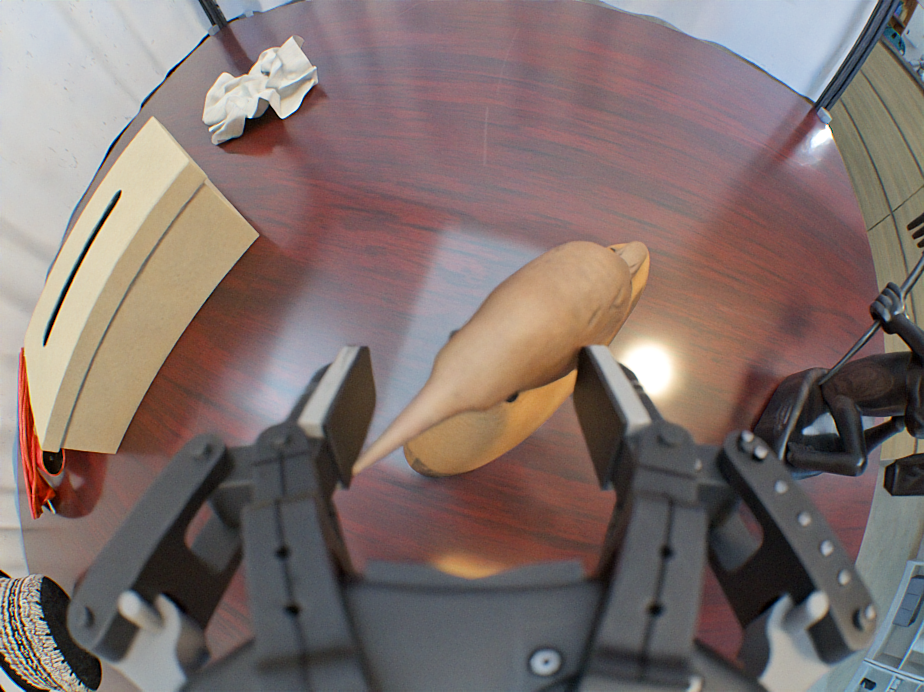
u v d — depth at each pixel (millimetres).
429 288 231
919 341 68
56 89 160
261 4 388
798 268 221
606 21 317
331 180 260
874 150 867
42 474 207
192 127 311
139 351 201
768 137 261
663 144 255
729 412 199
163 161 160
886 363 100
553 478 198
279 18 381
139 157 169
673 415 202
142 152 170
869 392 110
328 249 244
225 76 297
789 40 222
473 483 200
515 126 264
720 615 160
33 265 256
